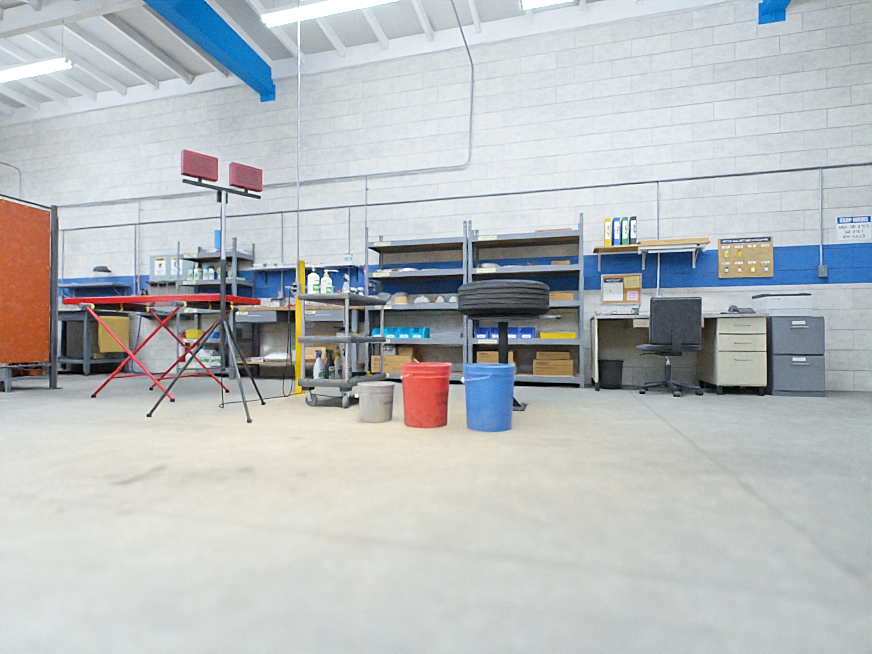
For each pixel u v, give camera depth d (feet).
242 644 2.601
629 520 4.367
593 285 17.072
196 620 2.821
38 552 3.711
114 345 21.335
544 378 15.981
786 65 15.508
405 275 17.376
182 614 2.882
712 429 8.697
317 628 2.744
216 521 4.338
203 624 2.782
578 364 17.115
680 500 4.904
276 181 20.711
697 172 16.190
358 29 18.654
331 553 3.697
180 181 22.120
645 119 16.658
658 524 4.274
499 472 5.918
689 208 16.246
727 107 15.963
